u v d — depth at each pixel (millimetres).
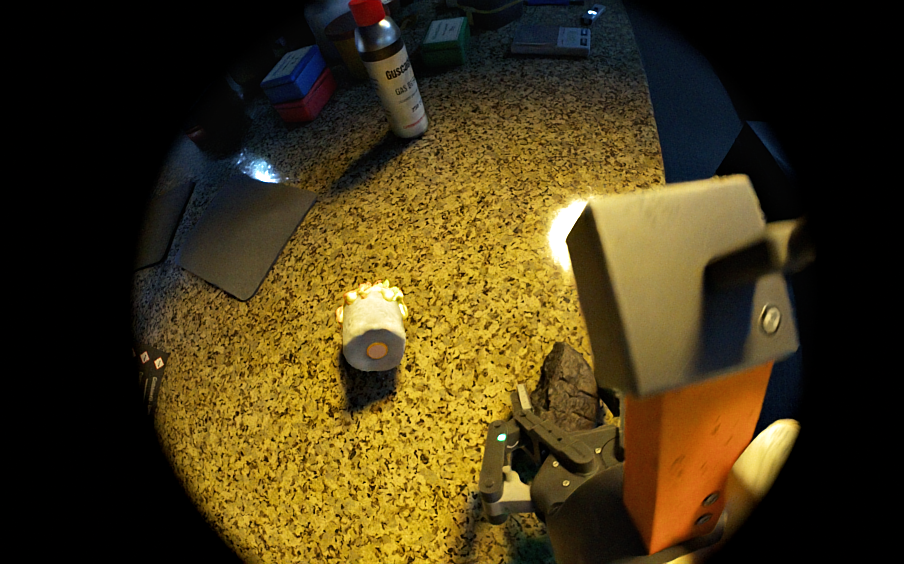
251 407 291
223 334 329
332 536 236
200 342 330
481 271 311
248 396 296
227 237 384
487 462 164
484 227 331
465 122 400
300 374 297
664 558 74
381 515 239
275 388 295
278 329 320
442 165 375
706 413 60
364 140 417
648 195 61
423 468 249
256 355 312
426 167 377
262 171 431
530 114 389
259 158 446
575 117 377
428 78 455
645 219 60
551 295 291
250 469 267
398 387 278
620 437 151
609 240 60
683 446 63
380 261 333
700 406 59
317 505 248
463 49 438
